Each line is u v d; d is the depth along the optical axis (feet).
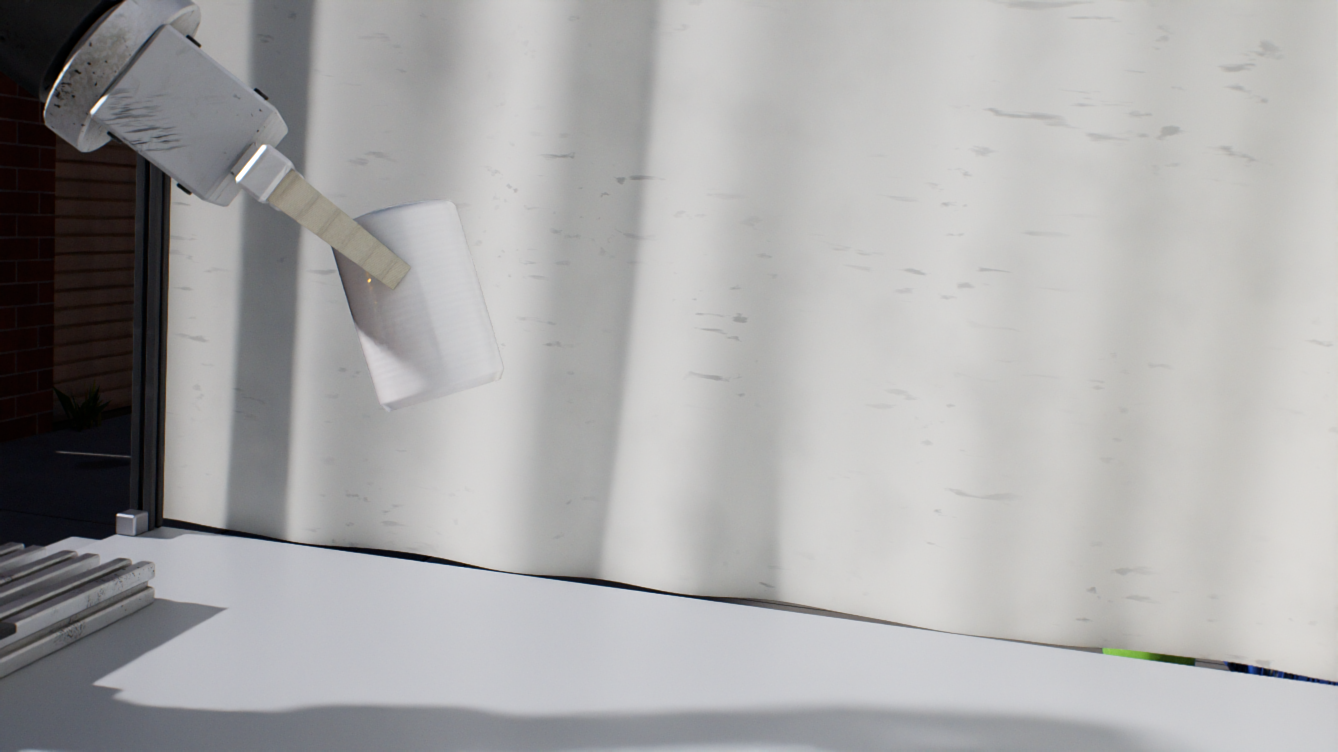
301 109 3.277
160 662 2.506
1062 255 2.950
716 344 3.140
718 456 3.177
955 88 2.968
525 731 2.317
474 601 3.038
